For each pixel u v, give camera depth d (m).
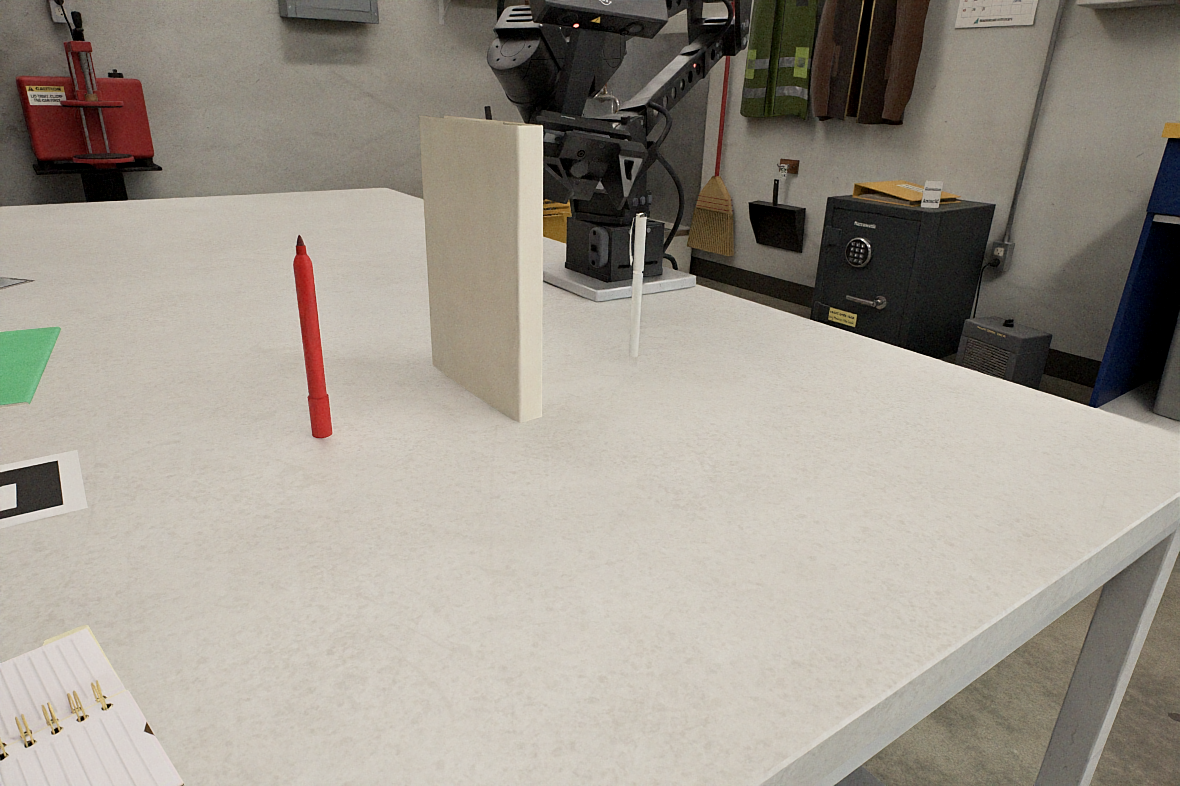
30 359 0.650
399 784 0.268
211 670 0.318
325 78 3.257
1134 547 0.464
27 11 2.611
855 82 3.130
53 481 0.462
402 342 0.729
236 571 0.382
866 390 0.642
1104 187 2.503
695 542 0.418
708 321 0.823
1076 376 2.688
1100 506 0.467
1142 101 2.373
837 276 2.892
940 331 2.838
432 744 0.285
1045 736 1.189
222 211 1.425
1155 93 2.342
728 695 0.312
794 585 0.384
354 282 0.943
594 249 0.915
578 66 0.700
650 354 0.715
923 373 0.685
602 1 0.651
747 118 3.628
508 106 3.817
